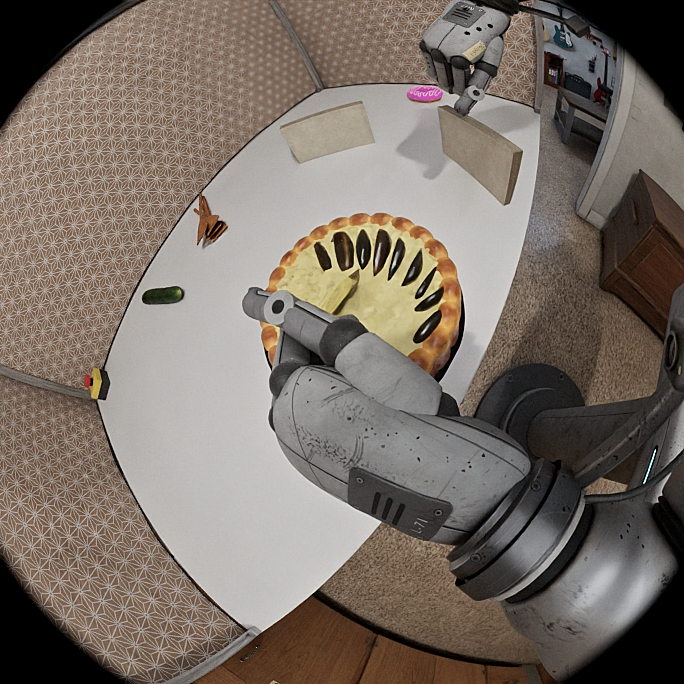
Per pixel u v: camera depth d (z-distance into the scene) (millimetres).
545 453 512
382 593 706
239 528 281
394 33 305
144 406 414
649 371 543
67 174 212
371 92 529
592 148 882
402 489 72
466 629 486
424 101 428
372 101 499
